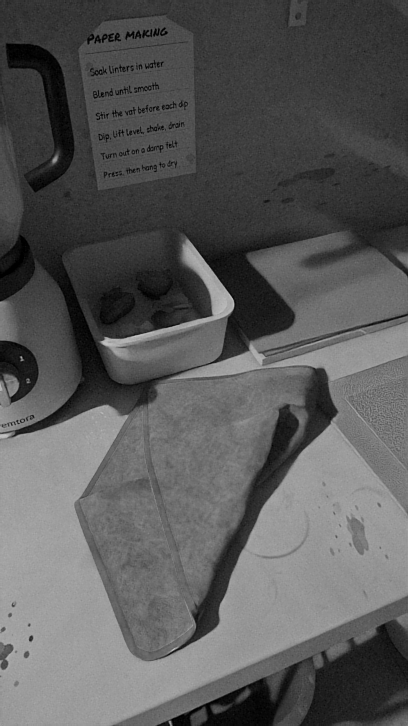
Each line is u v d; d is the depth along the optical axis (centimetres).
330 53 70.2
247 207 79.8
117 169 69.2
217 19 62.8
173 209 75.6
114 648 44.2
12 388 53.5
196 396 62.5
